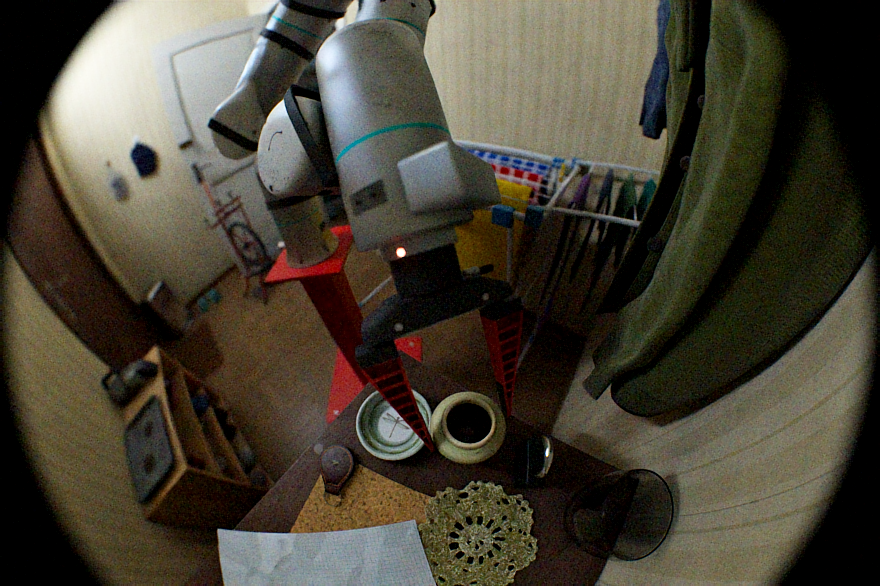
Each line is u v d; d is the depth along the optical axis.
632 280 0.240
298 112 0.154
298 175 0.181
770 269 0.060
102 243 0.760
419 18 0.196
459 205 0.152
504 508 0.221
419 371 0.356
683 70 0.081
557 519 0.206
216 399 1.026
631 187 0.461
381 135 0.138
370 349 0.197
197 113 0.899
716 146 0.069
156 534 0.230
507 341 0.229
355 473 0.256
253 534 0.184
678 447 0.179
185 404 0.680
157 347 0.678
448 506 0.228
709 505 0.089
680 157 0.127
